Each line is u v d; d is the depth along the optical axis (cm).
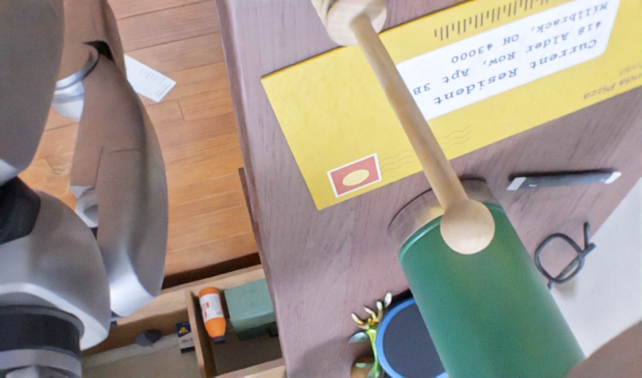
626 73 27.0
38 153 119.9
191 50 111.2
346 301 41.4
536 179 33.3
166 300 180.9
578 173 35.4
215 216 164.6
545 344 25.3
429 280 29.4
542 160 32.5
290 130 22.7
